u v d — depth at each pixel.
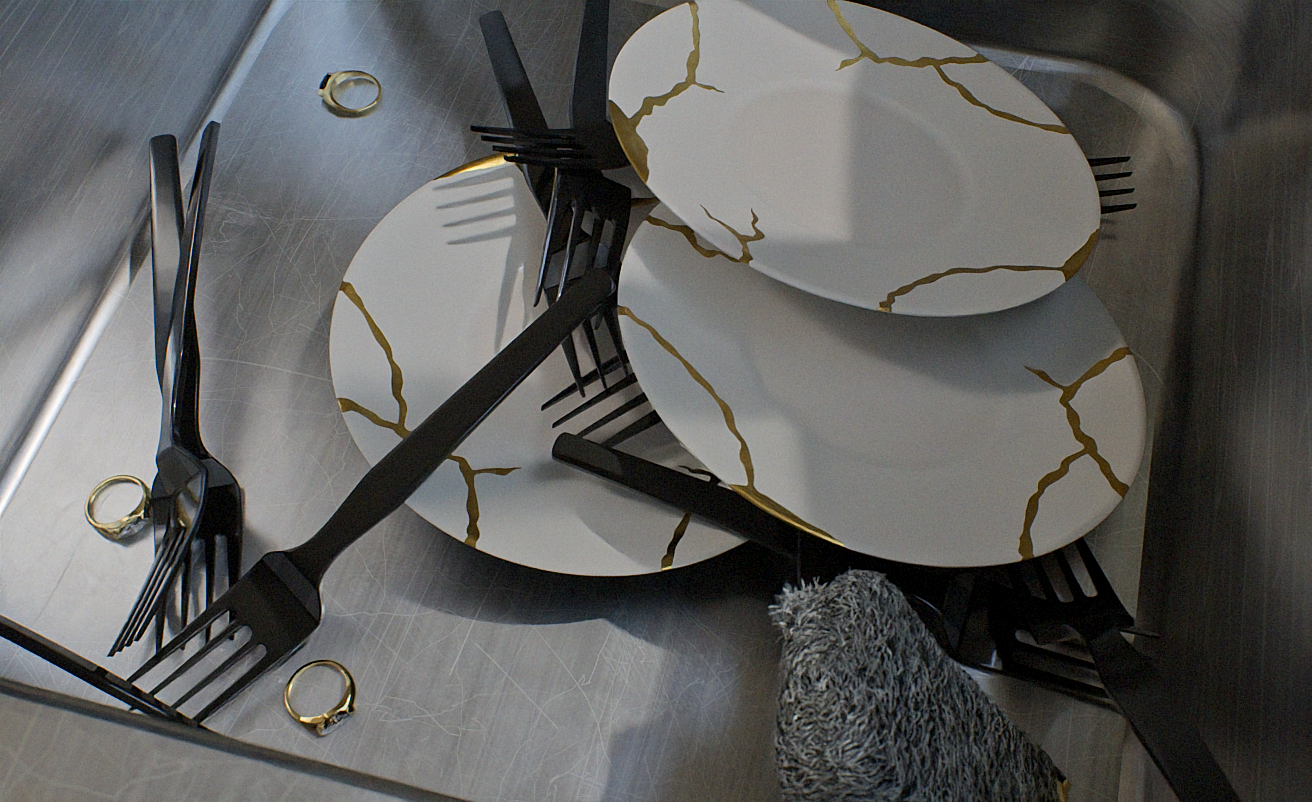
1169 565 0.401
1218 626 0.349
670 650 0.397
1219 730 0.331
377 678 0.394
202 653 0.387
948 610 0.389
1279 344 0.357
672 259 0.411
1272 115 0.413
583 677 0.393
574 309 0.388
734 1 0.476
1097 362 0.422
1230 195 0.435
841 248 0.410
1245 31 0.447
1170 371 0.440
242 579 0.394
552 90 0.506
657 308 0.396
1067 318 0.433
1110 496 0.383
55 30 0.415
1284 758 0.291
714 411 0.378
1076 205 0.440
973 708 0.333
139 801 0.207
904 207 0.435
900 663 0.309
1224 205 0.439
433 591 0.407
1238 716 0.321
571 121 0.463
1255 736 0.309
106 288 0.460
